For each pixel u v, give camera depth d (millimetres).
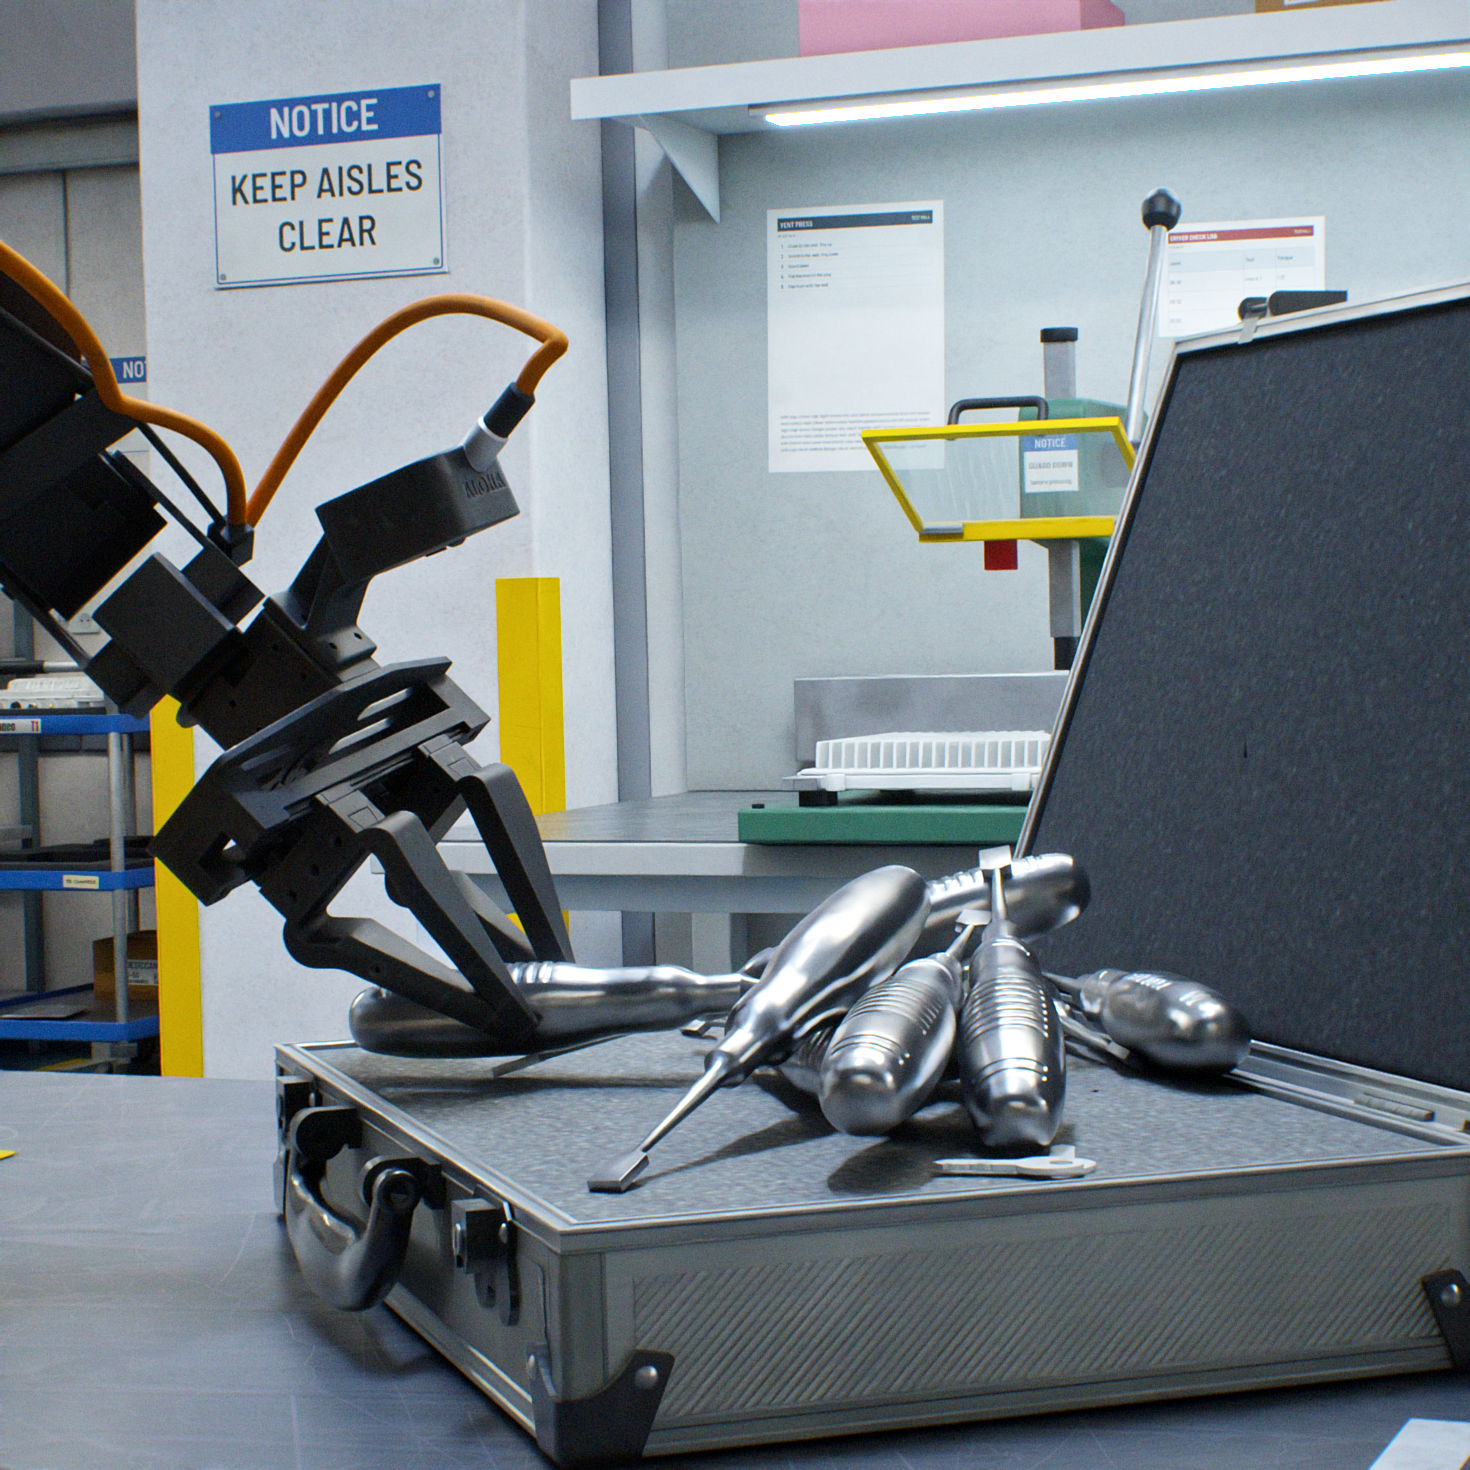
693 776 3683
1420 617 941
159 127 3709
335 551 943
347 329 3628
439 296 978
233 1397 812
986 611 3541
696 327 3656
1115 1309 773
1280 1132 848
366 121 3602
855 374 3586
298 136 3635
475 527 931
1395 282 3355
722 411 3649
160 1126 1264
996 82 3237
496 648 3575
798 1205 750
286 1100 1002
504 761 3572
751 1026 847
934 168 3540
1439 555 942
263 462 3677
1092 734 1127
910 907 915
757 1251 744
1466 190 3323
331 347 3637
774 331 3620
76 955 8058
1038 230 3499
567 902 2940
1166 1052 930
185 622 959
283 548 3672
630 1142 857
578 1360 729
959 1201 759
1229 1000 932
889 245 3564
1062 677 3470
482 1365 802
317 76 3628
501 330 3555
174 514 982
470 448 940
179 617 959
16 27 7826
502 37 3539
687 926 3724
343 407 3634
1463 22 3053
